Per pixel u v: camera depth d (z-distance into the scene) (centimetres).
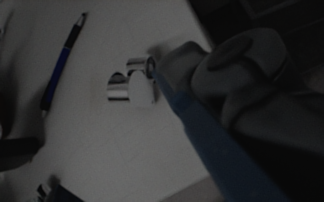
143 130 22.7
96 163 23.7
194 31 21.0
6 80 24.3
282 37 81.2
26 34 23.0
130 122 22.7
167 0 20.8
